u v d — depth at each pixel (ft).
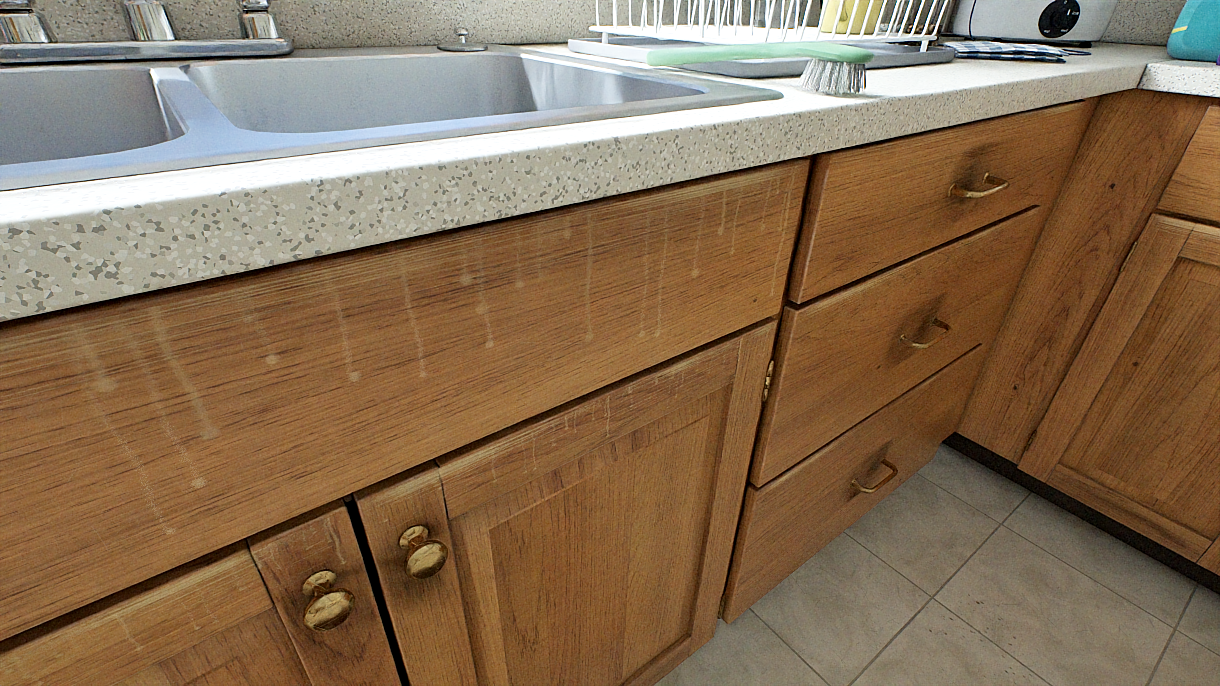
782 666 3.237
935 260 2.644
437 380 1.250
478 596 1.694
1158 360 3.344
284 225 0.838
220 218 0.786
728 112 1.388
